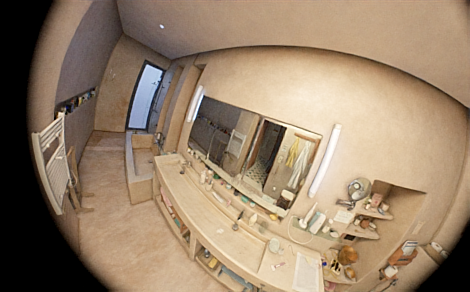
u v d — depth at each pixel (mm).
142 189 681
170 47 1375
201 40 1028
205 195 804
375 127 489
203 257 431
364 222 492
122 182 638
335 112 621
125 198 510
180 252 403
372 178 428
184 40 1082
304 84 743
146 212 574
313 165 611
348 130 565
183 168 1009
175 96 1542
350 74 614
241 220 636
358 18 315
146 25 740
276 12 498
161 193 801
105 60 697
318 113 666
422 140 288
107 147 804
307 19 474
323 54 722
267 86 864
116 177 613
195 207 609
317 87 700
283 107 773
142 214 518
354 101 578
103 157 627
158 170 738
